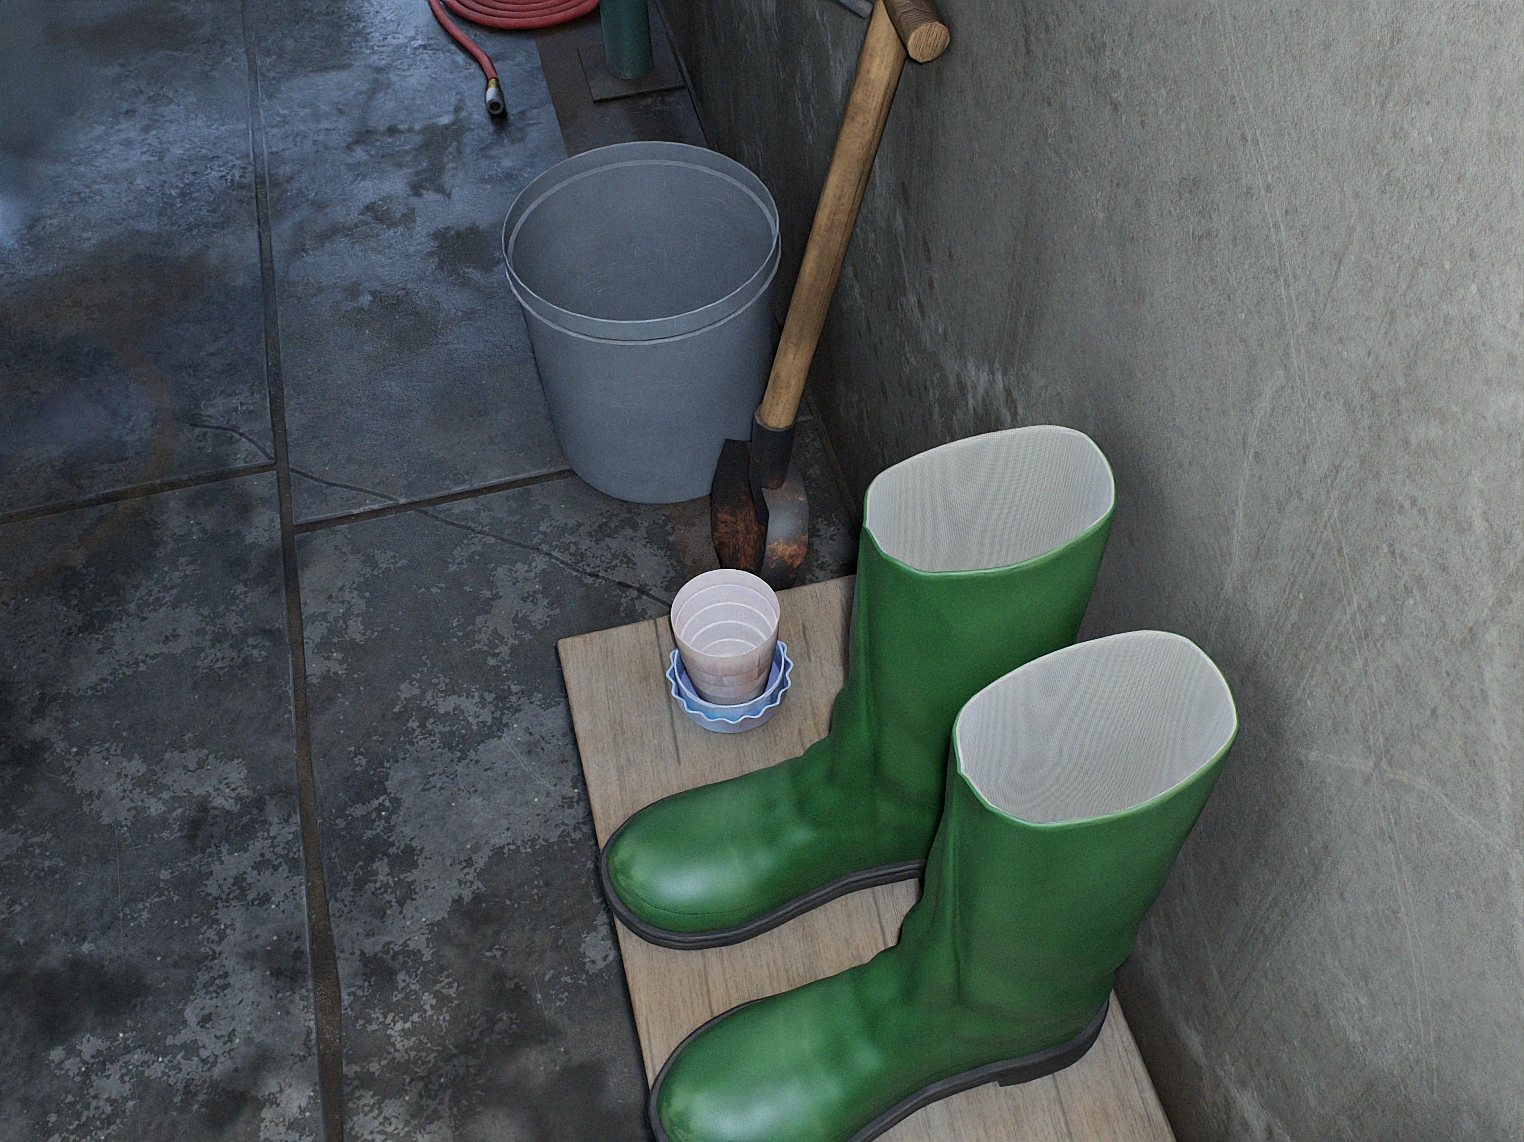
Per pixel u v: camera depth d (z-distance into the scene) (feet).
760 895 3.162
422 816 4.171
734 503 4.474
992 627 2.484
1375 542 1.800
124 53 6.489
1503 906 1.701
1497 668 1.615
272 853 4.114
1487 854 1.710
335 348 5.330
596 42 6.448
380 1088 3.710
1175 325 2.212
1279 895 2.284
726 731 3.541
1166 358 2.267
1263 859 2.313
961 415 3.407
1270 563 2.079
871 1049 2.818
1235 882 2.440
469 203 5.806
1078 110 2.391
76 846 4.143
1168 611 2.470
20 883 4.079
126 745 4.339
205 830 4.162
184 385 5.235
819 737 3.550
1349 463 1.820
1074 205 2.491
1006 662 2.582
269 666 4.496
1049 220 2.616
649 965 3.214
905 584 2.412
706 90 5.923
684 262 4.955
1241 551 2.159
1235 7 1.852
